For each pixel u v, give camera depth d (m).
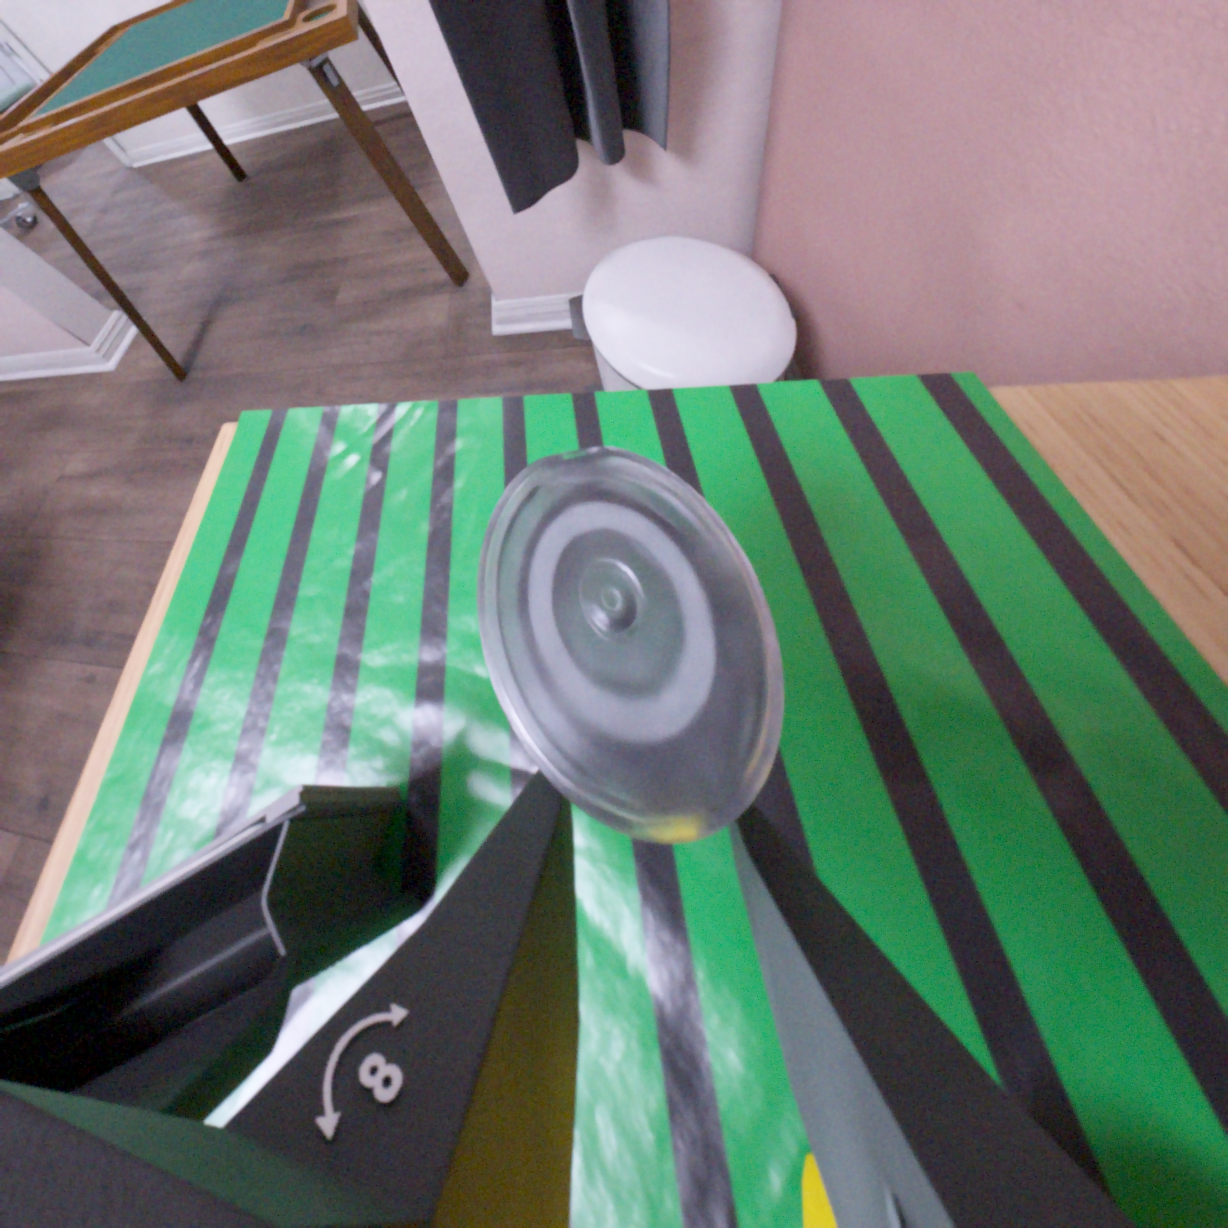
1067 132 0.291
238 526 0.210
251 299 1.483
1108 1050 0.088
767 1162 0.090
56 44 2.150
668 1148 0.093
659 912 0.112
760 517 0.157
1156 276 0.260
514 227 0.911
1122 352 0.286
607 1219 0.091
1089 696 0.115
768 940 0.054
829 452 0.164
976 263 0.380
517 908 0.051
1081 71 0.276
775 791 0.119
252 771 0.151
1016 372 0.364
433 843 0.130
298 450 0.227
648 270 0.680
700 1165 0.092
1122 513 0.135
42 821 0.739
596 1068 0.101
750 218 0.841
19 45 2.156
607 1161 0.094
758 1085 0.095
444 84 0.718
